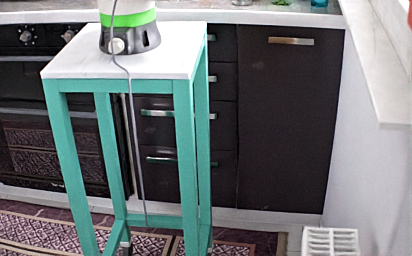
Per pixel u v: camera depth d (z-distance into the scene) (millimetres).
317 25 1379
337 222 1339
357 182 1054
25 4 1622
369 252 834
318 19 1369
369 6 1111
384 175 777
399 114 643
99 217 1957
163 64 1032
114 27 1056
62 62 1070
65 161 1148
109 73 1011
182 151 1092
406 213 612
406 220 607
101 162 1780
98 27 1279
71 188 1191
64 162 1150
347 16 1036
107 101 1416
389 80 740
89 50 1128
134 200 1973
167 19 1453
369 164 925
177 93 1017
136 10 1052
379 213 788
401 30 734
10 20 1546
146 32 1093
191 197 1159
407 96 690
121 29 1041
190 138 1072
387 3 844
